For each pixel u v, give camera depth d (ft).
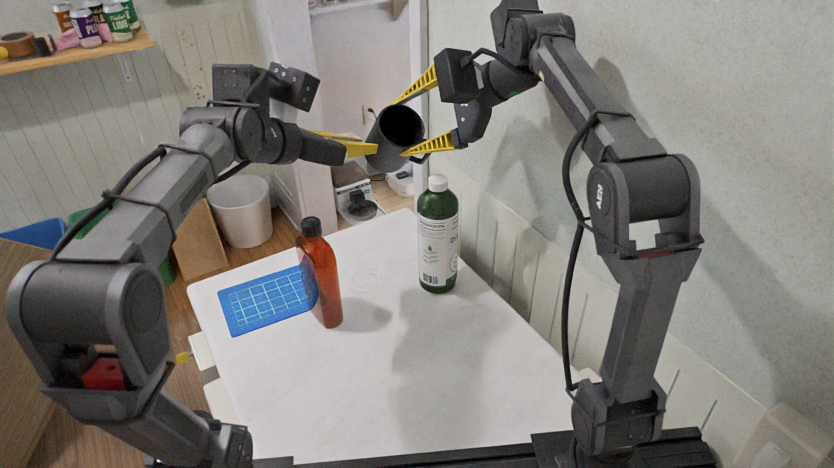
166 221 1.524
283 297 3.438
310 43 6.735
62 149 7.010
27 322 1.245
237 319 3.295
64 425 5.901
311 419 2.764
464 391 2.885
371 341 3.160
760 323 2.181
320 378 2.961
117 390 1.395
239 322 3.276
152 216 1.479
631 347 1.789
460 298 3.424
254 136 2.083
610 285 2.872
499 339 3.160
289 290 3.486
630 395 1.920
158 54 7.020
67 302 1.234
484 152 3.475
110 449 5.675
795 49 1.743
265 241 8.352
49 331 1.254
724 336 2.353
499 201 3.498
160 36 6.926
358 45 8.416
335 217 8.367
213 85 2.141
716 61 1.980
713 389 2.491
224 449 1.839
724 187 2.120
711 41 1.971
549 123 2.861
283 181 8.575
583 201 2.836
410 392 2.884
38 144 6.838
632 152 1.678
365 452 2.620
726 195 2.124
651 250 1.597
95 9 6.182
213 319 3.310
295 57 6.708
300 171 7.593
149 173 1.665
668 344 2.640
